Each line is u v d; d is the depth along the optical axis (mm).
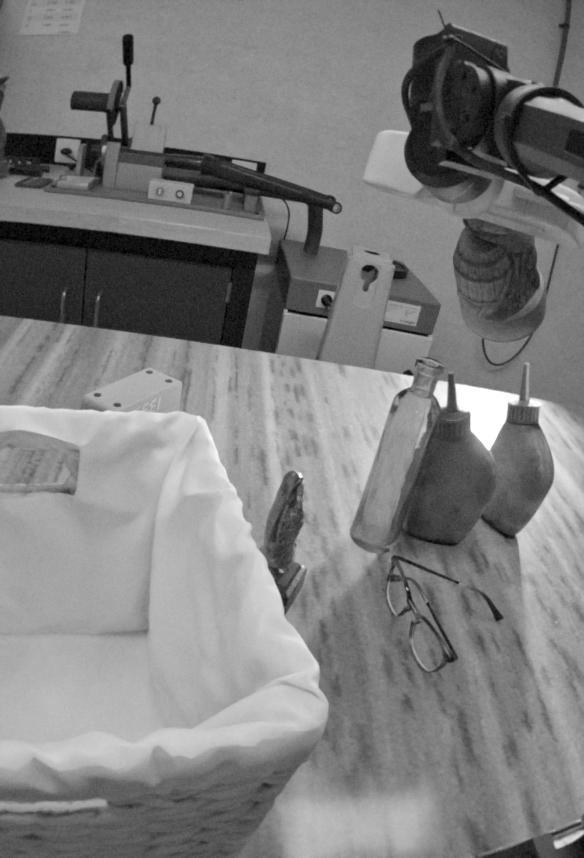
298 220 2053
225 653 310
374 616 595
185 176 1665
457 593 646
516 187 432
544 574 702
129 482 433
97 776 206
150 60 1737
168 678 388
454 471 662
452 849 385
